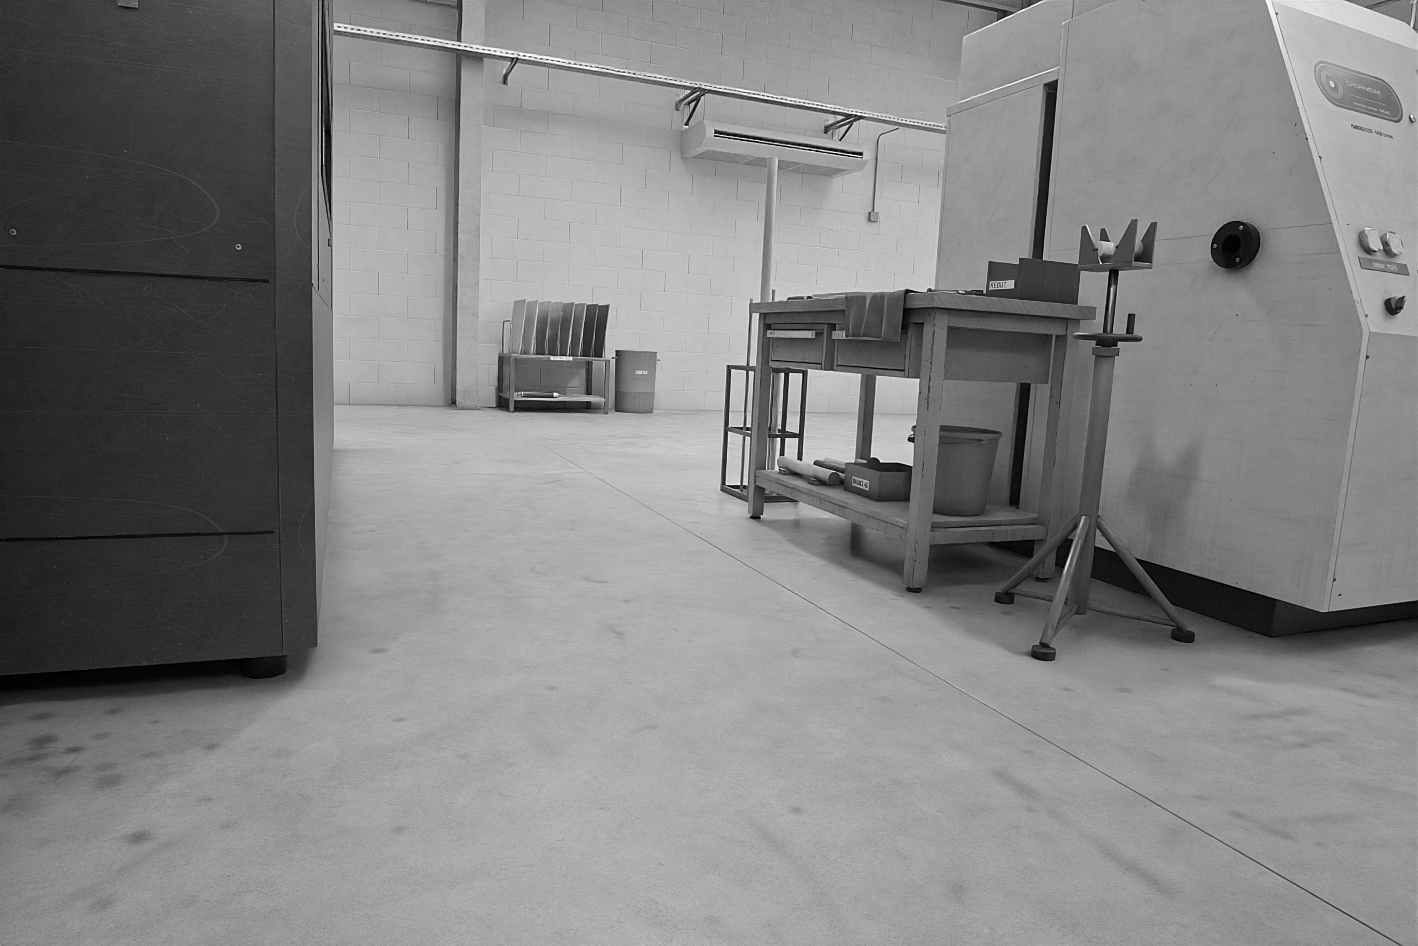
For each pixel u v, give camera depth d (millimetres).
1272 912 1106
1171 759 1542
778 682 1828
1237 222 2265
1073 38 2810
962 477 2686
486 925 1022
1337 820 1344
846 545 3158
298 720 1532
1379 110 2290
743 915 1065
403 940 987
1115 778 1463
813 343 3089
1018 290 2567
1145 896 1134
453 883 1098
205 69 1477
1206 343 2390
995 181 3167
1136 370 2608
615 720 1605
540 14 8110
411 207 7943
